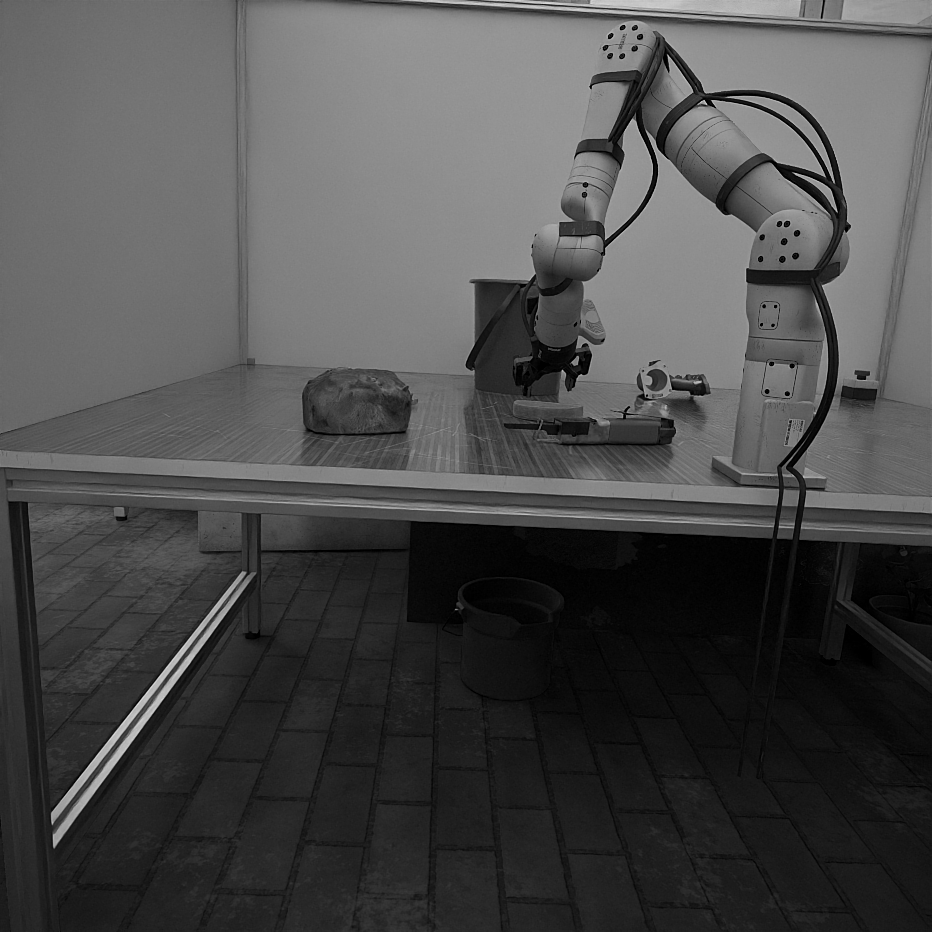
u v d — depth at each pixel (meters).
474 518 0.976
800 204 0.986
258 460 0.962
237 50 2.009
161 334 1.593
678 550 2.487
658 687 2.176
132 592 2.645
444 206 2.118
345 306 2.176
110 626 2.374
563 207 1.120
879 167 2.104
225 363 2.052
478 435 1.229
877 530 0.986
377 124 2.070
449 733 1.888
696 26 2.023
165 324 1.612
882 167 2.104
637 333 2.199
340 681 2.113
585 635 2.496
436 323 2.188
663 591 2.518
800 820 1.631
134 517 3.494
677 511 0.976
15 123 1.038
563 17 2.016
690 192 2.115
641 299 2.178
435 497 0.969
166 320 1.617
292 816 1.558
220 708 1.944
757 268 0.962
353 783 1.674
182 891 1.350
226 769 1.699
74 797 1.249
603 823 1.588
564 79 2.049
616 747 1.866
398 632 2.442
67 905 1.306
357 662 2.228
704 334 2.201
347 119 2.067
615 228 2.134
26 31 1.053
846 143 2.090
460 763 1.768
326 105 2.058
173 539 3.220
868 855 1.535
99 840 1.462
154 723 1.521
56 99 1.139
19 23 1.036
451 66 2.040
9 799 1.060
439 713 1.977
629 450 1.169
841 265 0.953
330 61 2.035
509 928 1.308
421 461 1.009
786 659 2.399
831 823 1.627
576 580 2.503
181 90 1.637
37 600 2.537
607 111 1.097
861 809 1.679
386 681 2.127
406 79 2.046
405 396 1.197
